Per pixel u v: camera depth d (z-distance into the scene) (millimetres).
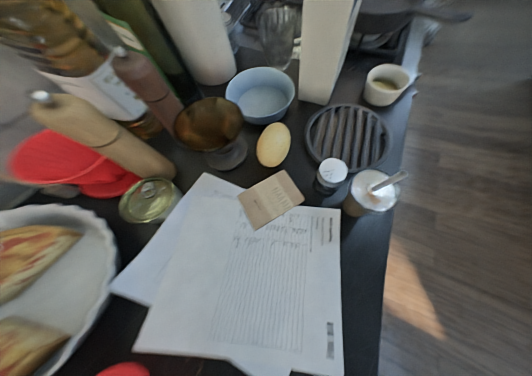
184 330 262
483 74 1750
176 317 268
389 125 405
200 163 377
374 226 315
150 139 405
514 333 999
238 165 362
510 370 949
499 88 1672
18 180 299
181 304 274
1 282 269
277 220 321
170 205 306
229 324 262
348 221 319
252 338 255
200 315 267
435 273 1095
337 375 241
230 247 305
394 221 1220
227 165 358
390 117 415
